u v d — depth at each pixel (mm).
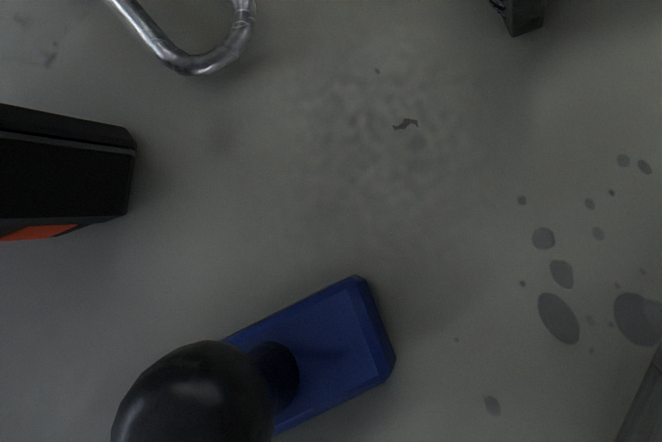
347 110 160
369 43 165
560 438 127
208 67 161
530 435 128
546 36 156
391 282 144
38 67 184
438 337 138
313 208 153
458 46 160
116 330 153
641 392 123
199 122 167
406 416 134
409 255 145
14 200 118
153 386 93
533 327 135
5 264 165
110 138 147
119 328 153
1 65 187
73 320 156
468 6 163
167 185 163
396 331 140
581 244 138
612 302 133
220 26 176
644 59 149
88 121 144
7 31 191
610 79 149
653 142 143
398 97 159
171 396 91
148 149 168
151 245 158
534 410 129
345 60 165
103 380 149
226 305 149
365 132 157
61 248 163
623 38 152
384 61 163
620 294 133
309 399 124
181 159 165
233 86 169
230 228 156
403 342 139
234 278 151
